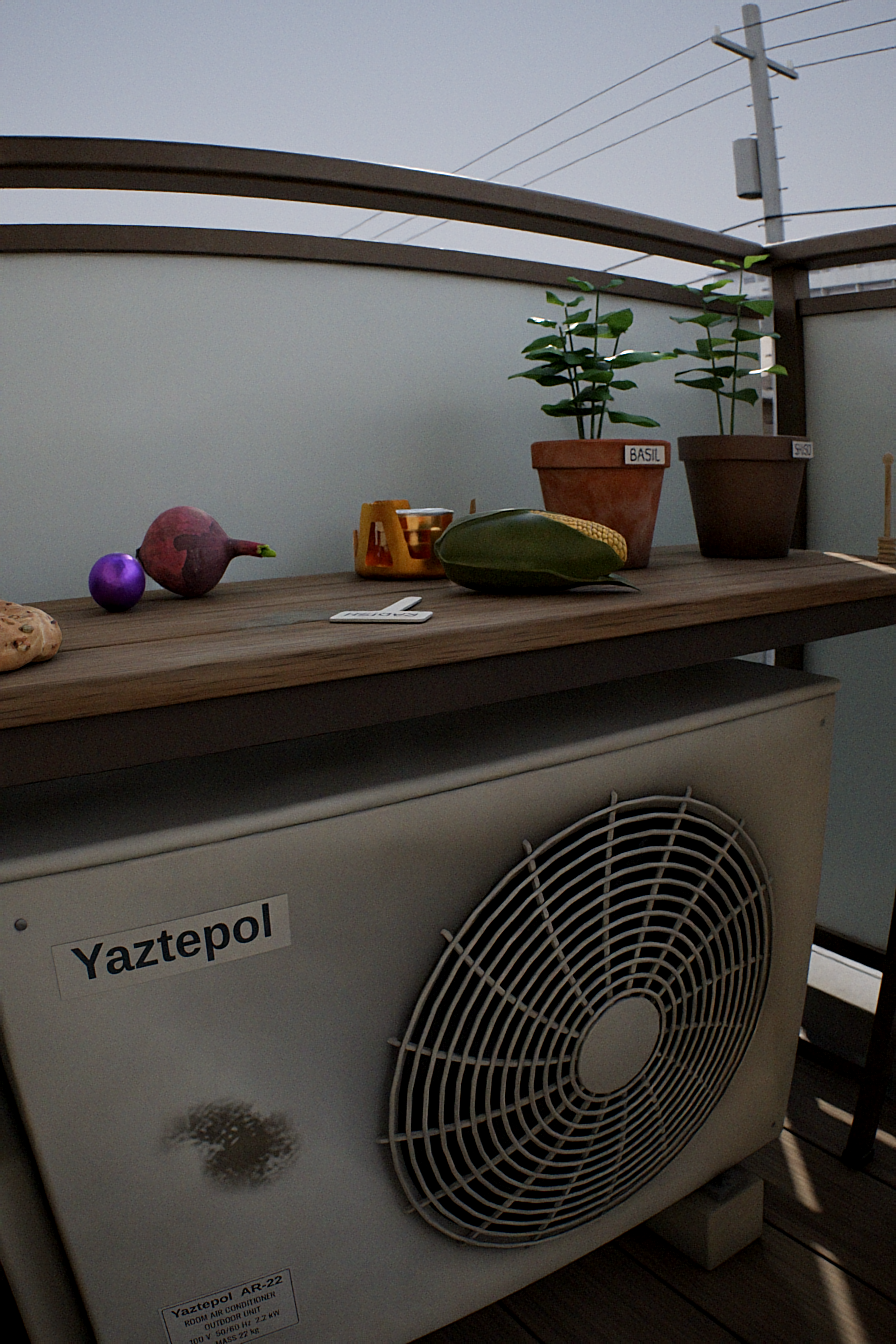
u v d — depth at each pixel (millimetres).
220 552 729
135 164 748
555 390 1064
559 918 1053
